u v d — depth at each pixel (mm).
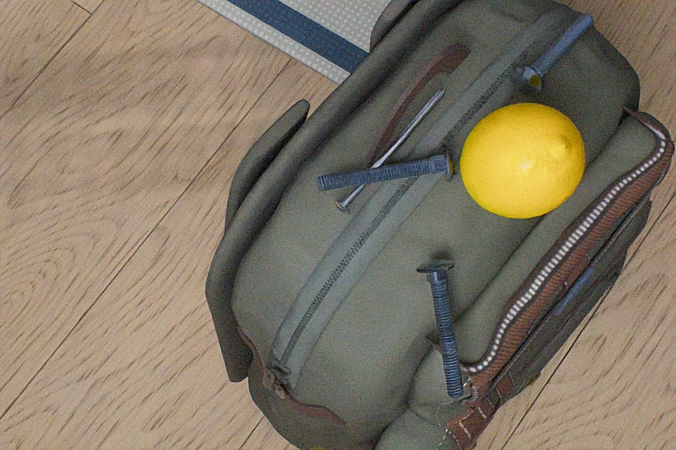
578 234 792
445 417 849
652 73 1243
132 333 1157
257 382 1061
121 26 1254
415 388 801
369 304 769
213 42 1249
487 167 699
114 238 1185
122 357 1149
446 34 804
